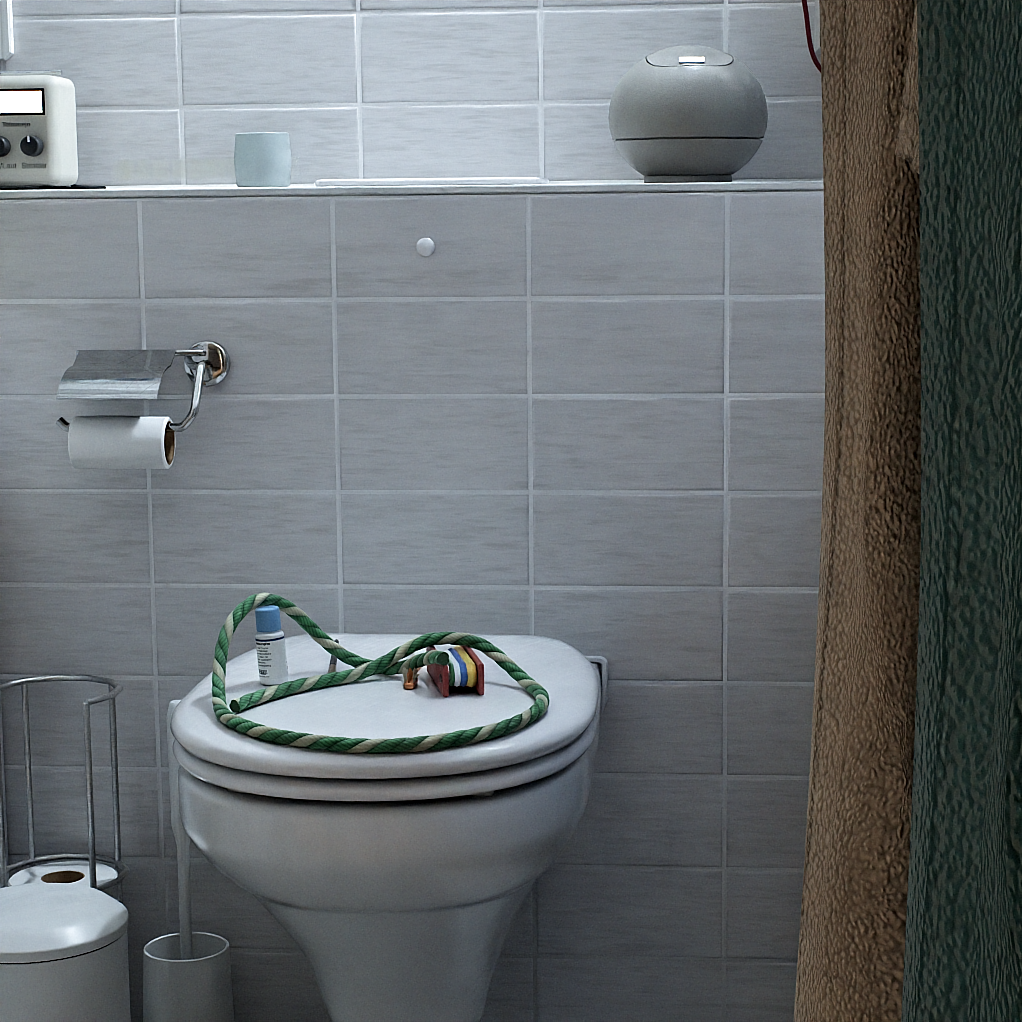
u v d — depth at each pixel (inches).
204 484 88.15
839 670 26.97
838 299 27.11
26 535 89.13
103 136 94.12
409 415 87.00
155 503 88.45
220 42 93.08
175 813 86.23
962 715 14.95
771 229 84.67
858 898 26.13
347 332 86.73
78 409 88.16
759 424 85.82
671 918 89.10
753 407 85.74
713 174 86.57
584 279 85.59
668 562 86.95
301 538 88.13
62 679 88.78
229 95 93.38
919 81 15.26
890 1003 25.89
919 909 15.46
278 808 67.10
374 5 92.28
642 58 87.34
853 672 26.46
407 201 85.75
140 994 91.63
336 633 83.67
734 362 85.55
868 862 26.05
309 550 88.17
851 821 26.26
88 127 94.12
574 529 87.09
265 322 86.96
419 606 88.11
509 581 87.63
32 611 89.58
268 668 74.07
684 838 88.55
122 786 90.35
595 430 86.43
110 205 86.82
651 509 86.69
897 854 25.86
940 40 15.00
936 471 15.28
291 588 88.50
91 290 87.39
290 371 87.16
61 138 89.23
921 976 15.29
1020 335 13.77
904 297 25.57
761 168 91.85
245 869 68.47
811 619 86.77
